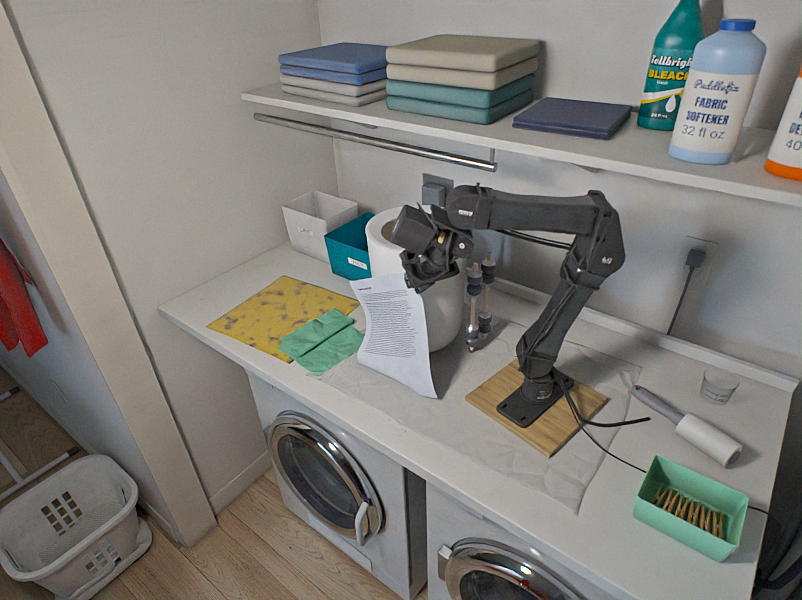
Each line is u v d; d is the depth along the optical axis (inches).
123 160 49.55
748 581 31.02
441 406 43.60
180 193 55.35
